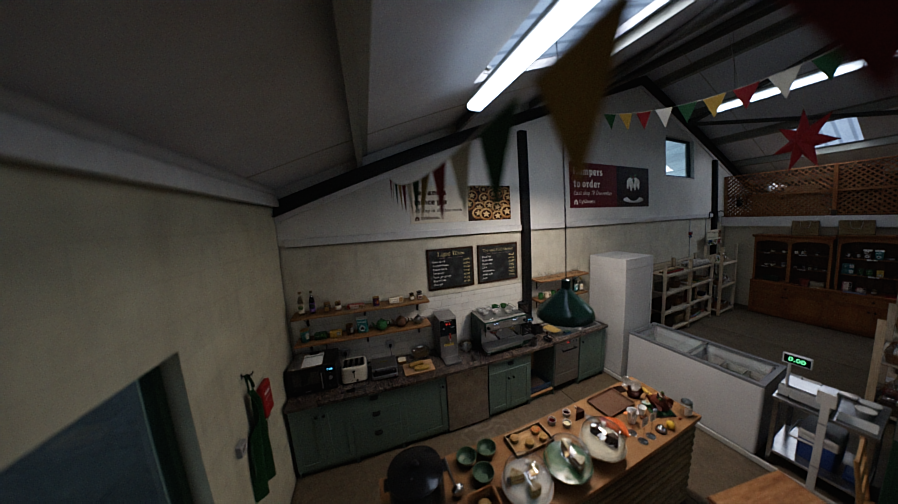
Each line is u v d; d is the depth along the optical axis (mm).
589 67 310
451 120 3025
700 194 5724
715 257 5964
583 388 3579
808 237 4681
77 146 686
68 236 703
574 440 1780
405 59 1310
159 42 639
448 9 1045
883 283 4005
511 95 2945
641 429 1809
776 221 5222
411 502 1182
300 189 2718
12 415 537
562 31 1181
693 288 5227
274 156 1786
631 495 1612
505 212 3680
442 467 1354
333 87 1279
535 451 1717
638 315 3730
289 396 2493
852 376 3114
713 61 3847
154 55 667
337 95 1375
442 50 1369
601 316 3995
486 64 1792
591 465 1484
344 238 2878
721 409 2475
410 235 3158
